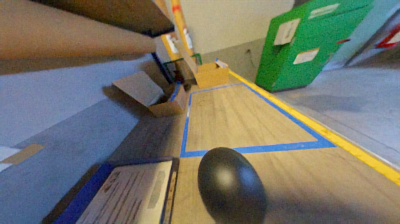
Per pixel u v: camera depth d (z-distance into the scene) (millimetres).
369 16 1217
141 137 339
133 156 274
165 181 193
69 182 210
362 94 1116
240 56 1577
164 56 993
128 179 215
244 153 207
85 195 193
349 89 1235
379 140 713
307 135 208
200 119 346
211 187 111
